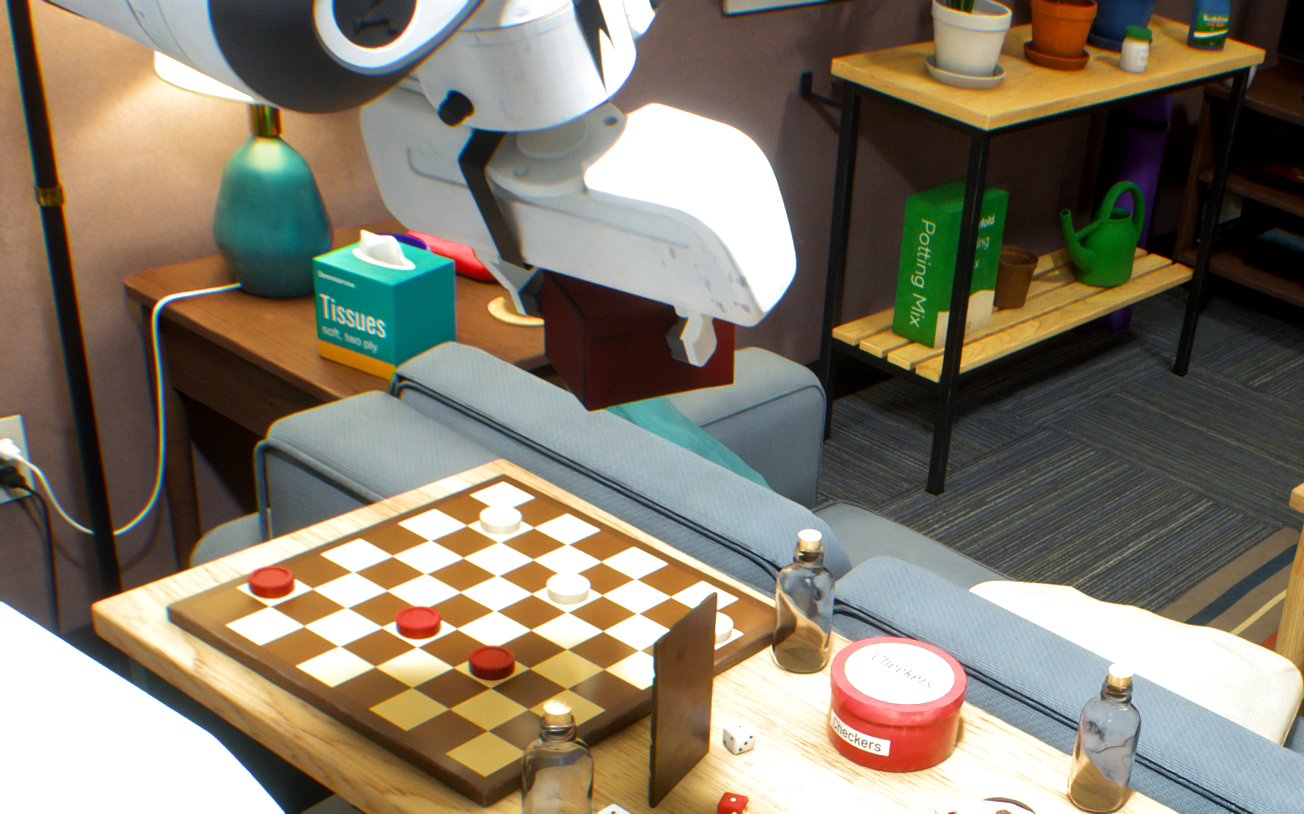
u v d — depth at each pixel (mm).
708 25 2998
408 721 1109
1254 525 3578
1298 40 4249
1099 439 3797
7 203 2161
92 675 644
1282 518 3625
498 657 1167
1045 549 3353
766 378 2354
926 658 1195
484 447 1693
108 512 2216
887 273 3725
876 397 3790
